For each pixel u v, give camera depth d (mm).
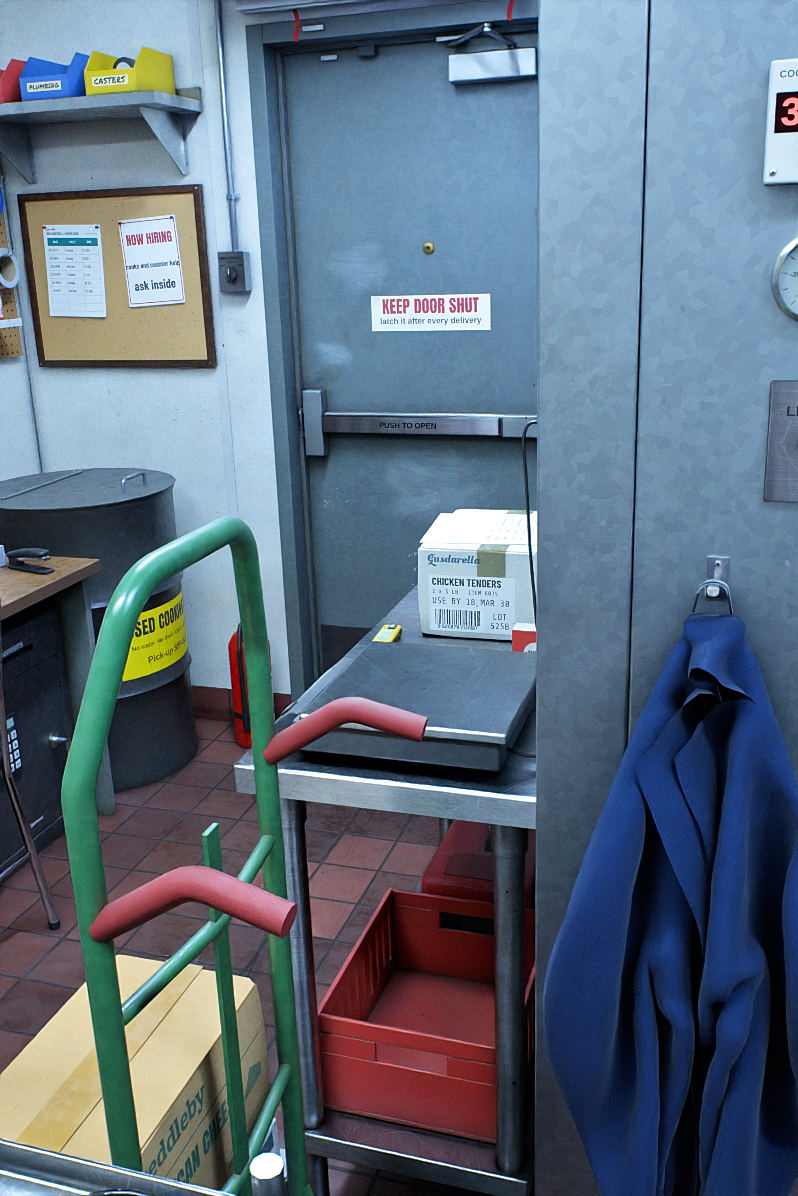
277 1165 733
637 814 1097
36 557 2835
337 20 2991
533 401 3249
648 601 1157
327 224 3279
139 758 3317
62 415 3622
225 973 1086
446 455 3379
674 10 989
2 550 2906
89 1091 1111
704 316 1057
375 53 3076
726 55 987
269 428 3411
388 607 3591
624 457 1121
